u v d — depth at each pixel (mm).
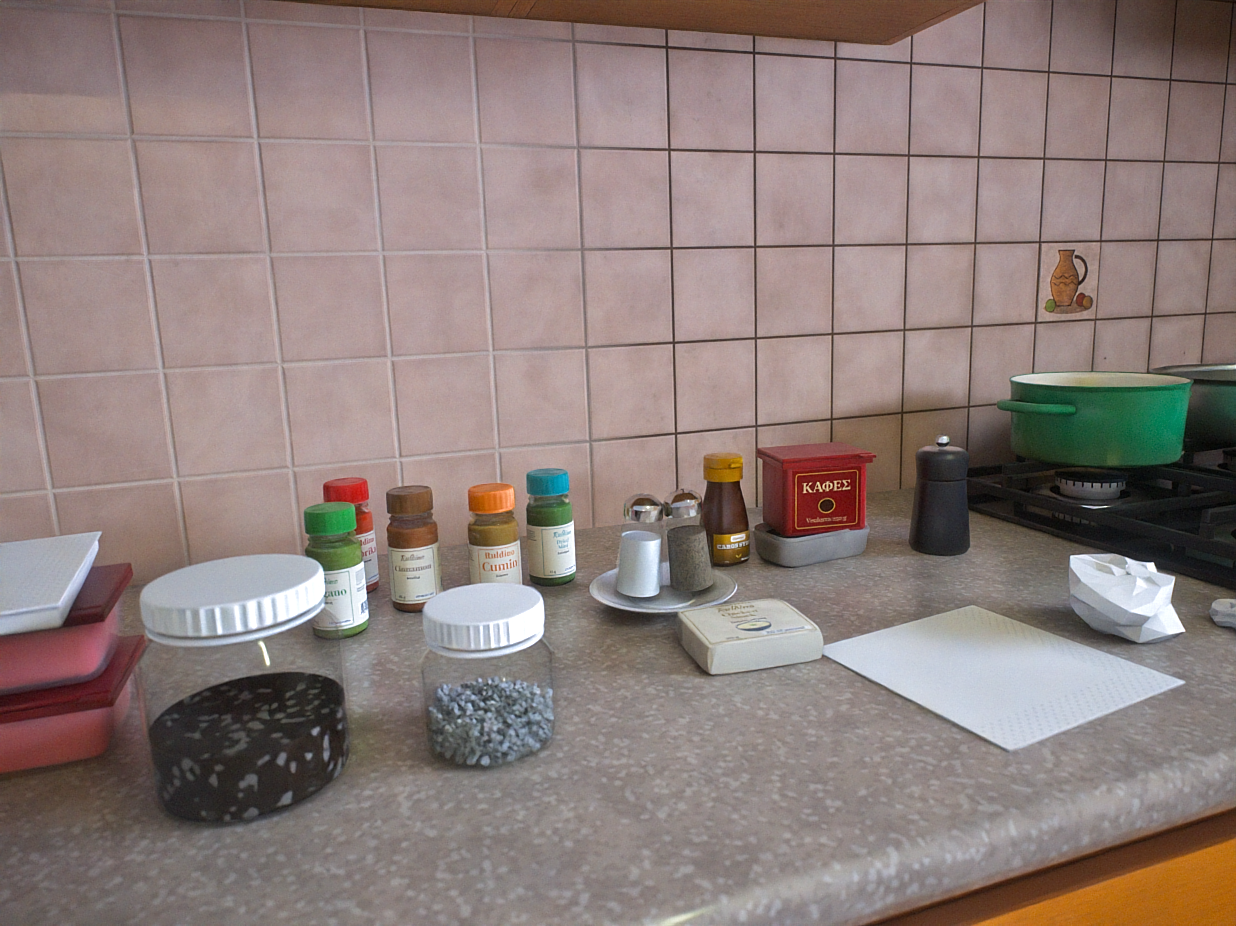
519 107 870
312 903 371
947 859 397
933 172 1045
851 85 990
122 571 538
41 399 773
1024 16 1052
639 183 925
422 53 832
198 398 815
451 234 868
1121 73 1115
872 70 996
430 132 846
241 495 842
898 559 816
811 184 993
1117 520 817
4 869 402
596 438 956
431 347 880
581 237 913
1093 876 467
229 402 825
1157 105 1144
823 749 481
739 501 808
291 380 840
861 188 1016
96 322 777
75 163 753
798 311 1014
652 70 910
